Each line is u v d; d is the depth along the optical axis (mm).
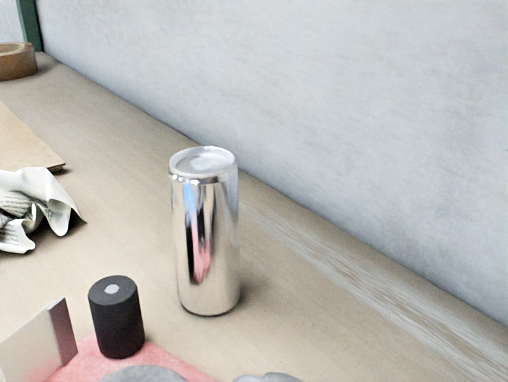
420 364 407
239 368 406
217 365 409
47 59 1170
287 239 555
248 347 425
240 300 474
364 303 468
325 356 415
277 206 613
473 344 424
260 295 479
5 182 565
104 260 528
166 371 334
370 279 496
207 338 434
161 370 335
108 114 875
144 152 745
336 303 468
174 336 437
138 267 517
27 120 857
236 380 358
